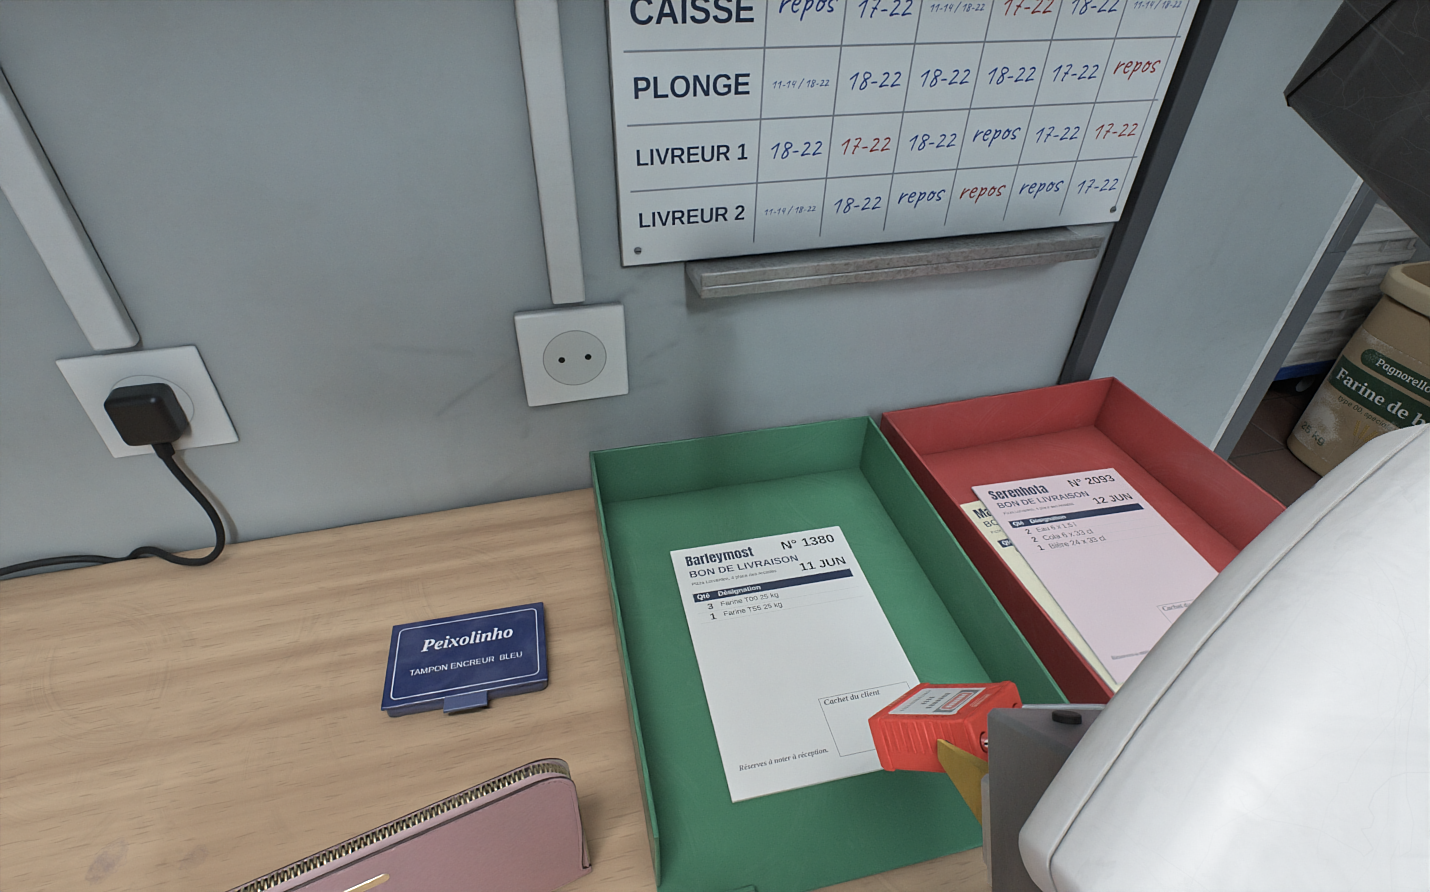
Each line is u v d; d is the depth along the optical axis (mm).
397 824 316
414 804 440
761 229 554
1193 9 538
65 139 423
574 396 604
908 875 413
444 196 494
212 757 462
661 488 654
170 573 581
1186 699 66
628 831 430
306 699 495
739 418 675
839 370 671
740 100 494
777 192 540
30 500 547
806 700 494
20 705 488
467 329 555
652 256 544
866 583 578
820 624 545
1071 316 705
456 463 624
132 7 396
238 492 587
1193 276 715
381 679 508
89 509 563
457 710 476
